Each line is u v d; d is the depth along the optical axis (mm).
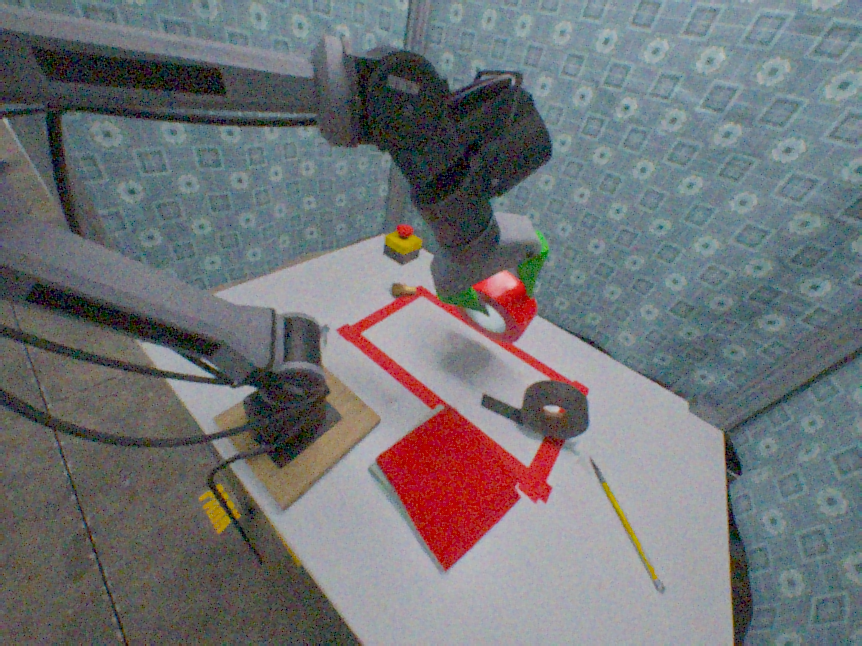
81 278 202
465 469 407
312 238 713
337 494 365
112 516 957
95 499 980
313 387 314
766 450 479
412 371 524
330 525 341
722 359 550
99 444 1095
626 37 455
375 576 316
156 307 230
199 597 864
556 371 590
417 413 466
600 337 671
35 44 134
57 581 836
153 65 148
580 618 322
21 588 815
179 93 157
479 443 439
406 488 373
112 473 1039
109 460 1065
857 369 412
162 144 422
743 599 1112
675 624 333
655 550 385
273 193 576
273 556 958
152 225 461
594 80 496
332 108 175
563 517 393
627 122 498
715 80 418
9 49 133
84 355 217
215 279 580
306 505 351
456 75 621
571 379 581
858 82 355
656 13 430
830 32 354
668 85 450
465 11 564
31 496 956
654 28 438
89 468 1037
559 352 633
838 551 316
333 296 631
